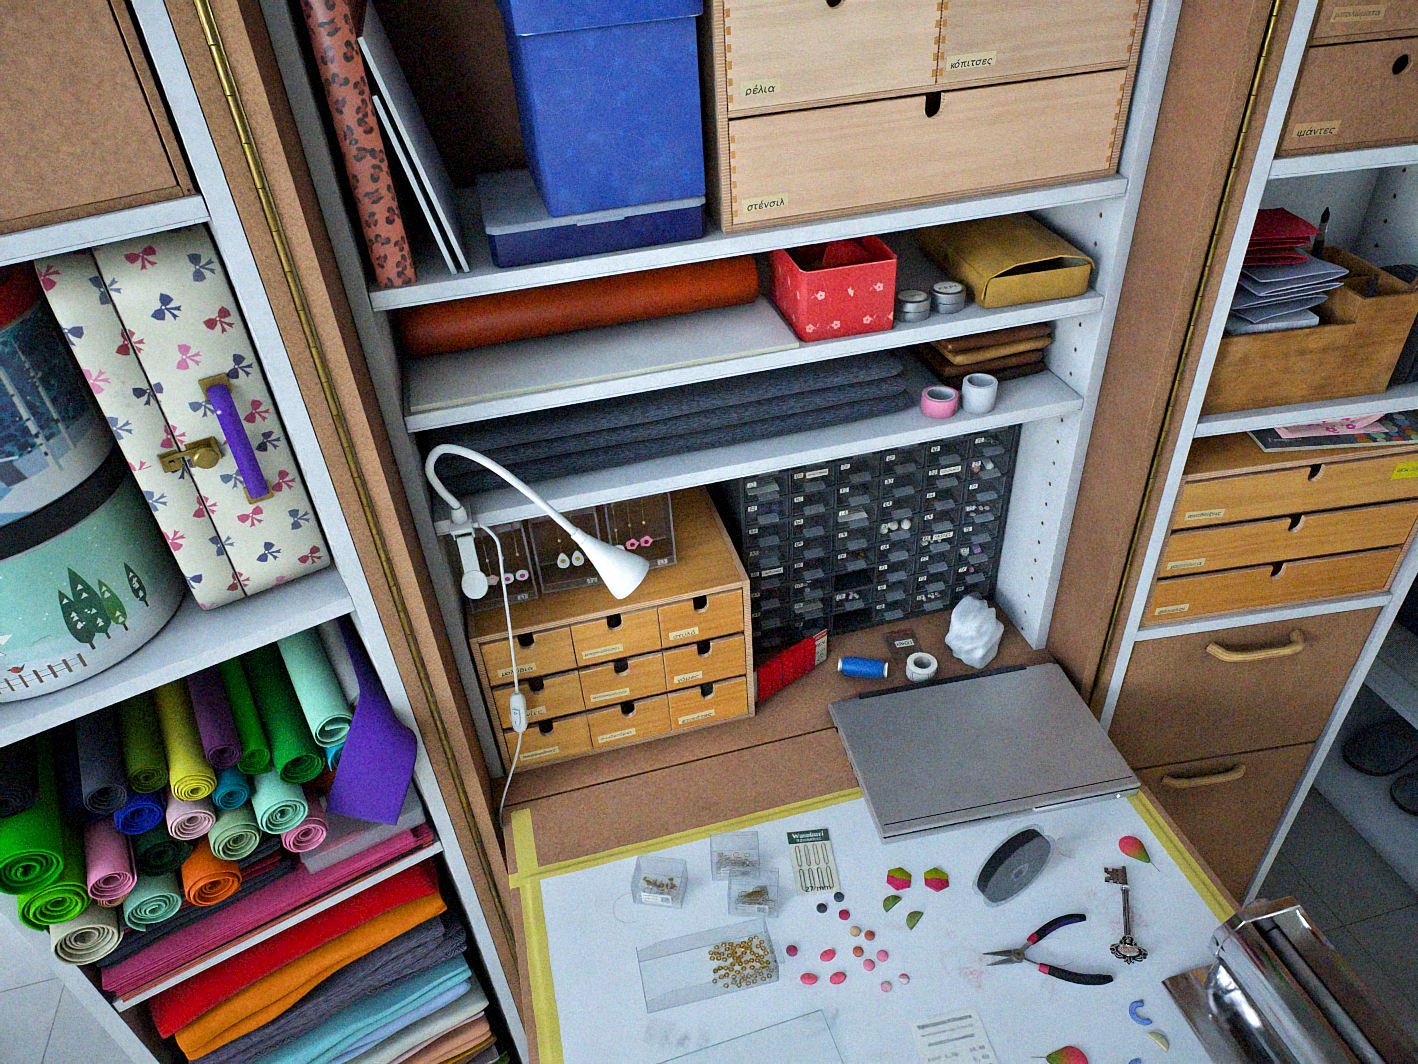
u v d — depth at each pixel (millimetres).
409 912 1197
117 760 928
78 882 898
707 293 1049
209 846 981
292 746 980
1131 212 1015
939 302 1053
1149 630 1281
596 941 1073
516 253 888
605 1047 981
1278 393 1097
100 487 820
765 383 1076
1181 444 1099
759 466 1087
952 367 1163
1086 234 1082
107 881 917
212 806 968
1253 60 853
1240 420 1093
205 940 1030
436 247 951
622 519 1295
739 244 929
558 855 1167
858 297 1003
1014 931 1054
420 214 1034
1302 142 914
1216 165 905
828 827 1174
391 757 1001
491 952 1321
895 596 1420
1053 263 1109
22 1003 1866
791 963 1040
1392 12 854
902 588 1446
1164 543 1199
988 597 1478
